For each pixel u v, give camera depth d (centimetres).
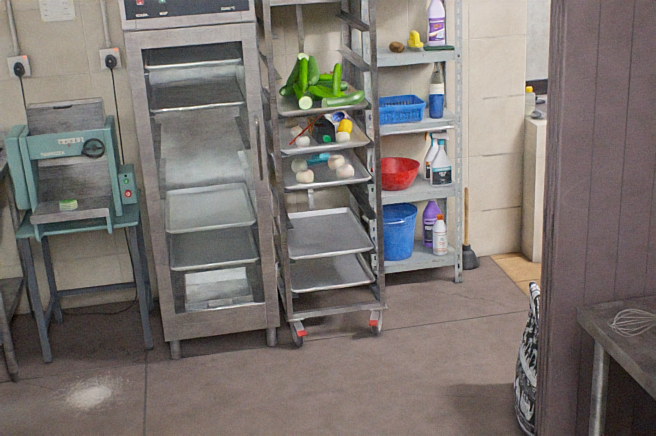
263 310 362.2
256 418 322.3
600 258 239.5
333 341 375.2
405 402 327.0
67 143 348.2
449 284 423.1
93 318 409.1
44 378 358.4
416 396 330.5
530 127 424.6
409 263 416.1
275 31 393.5
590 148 227.2
